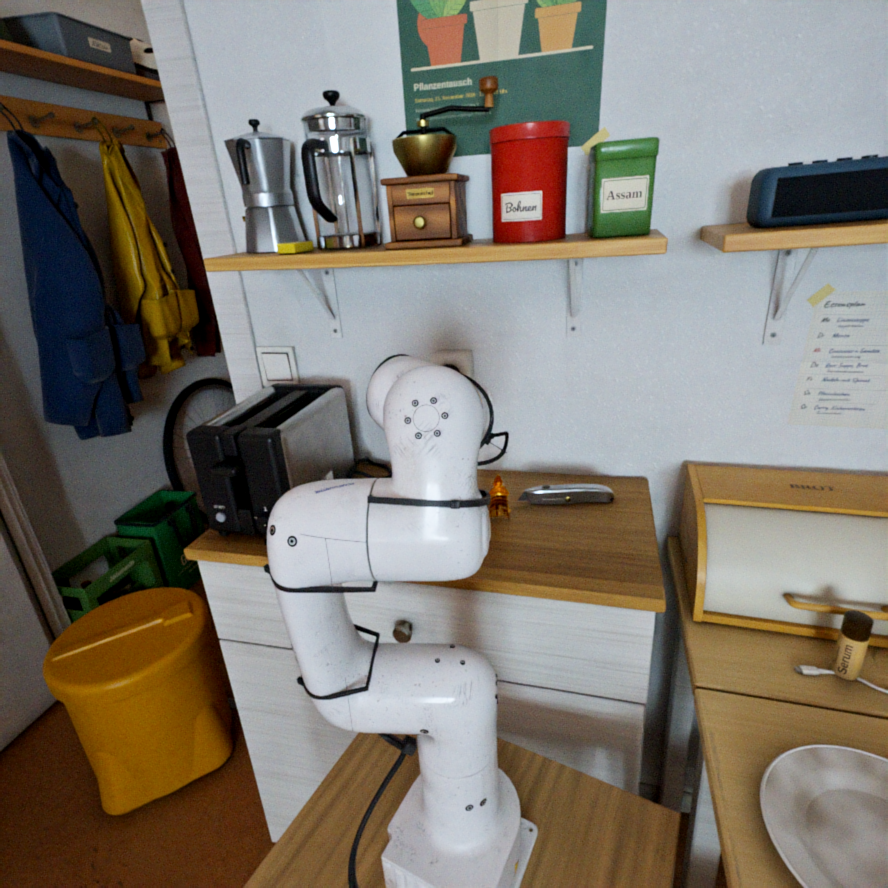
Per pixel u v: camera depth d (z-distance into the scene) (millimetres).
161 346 2089
